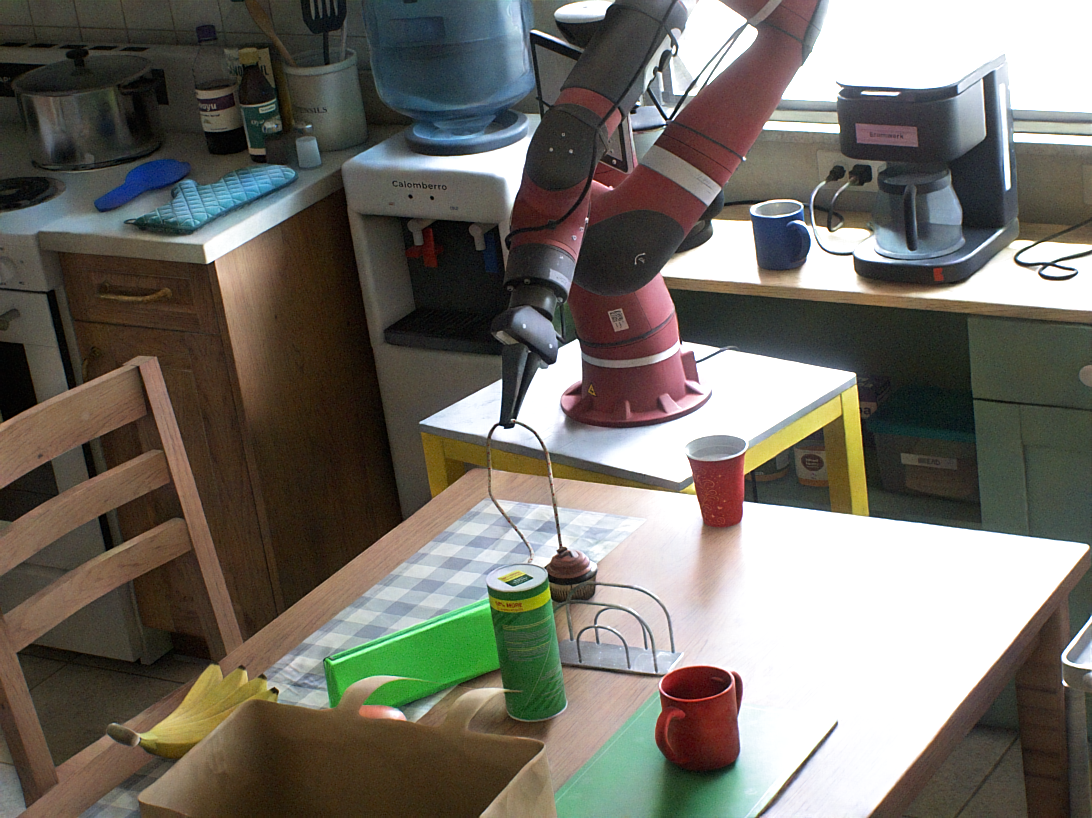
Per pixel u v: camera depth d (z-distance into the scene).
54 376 4.414
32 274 4.341
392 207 4.285
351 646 3.151
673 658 3.024
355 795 2.444
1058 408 3.828
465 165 4.204
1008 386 3.852
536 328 3.234
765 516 3.350
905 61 3.886
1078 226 3.949
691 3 3.324
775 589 3.161
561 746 2.877
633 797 2.751
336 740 2.424
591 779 2.794
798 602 3.124
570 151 3.191
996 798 3.998
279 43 4.487
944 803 4.002
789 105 4.250
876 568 3.181
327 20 4.388
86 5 4.857
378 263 4.393
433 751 2.378
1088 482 3.867
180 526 3.652
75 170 4.604
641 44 3.258
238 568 4.461
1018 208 4.117
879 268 3.913
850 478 3.781
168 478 3.635
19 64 4.903
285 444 4.397
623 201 3.393
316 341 4.439
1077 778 2.918
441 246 4.407
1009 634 2.992
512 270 3.261
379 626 3.190
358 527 4.609
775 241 4.006
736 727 2.784
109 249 4.233
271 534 4.391
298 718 2.439
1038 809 3.296
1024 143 4.025
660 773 2.789
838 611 3.091
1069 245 3.988
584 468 3.580
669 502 3.422
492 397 3.817
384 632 3.174
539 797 2.312
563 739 2.890
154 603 4.602
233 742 2.443
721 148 3.382
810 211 4.131
